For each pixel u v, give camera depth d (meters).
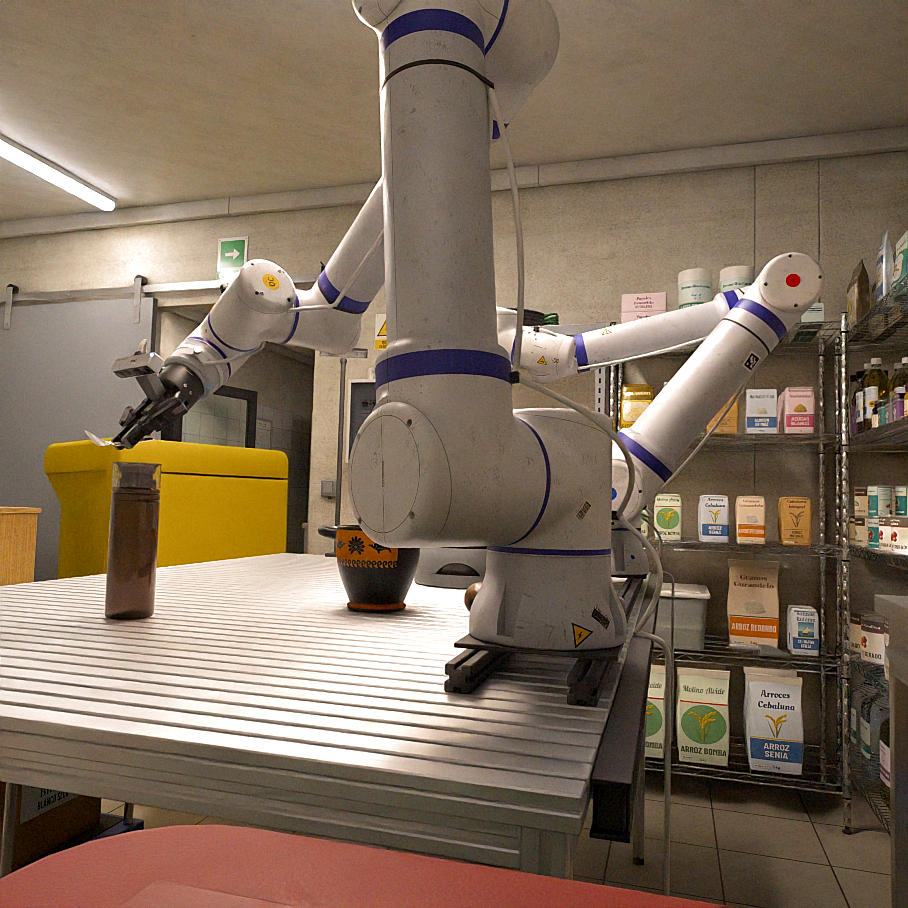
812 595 2.987
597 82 2.721
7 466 4.136
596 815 0.562
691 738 2.694
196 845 0.166
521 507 0.814
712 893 2.090
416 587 1.739
